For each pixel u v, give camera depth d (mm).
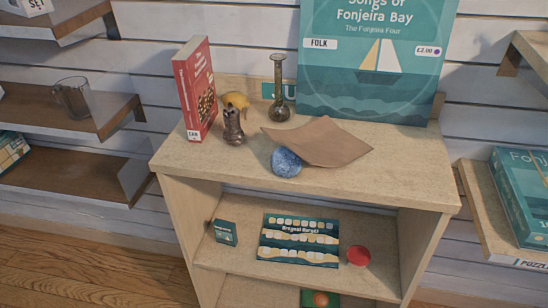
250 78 861
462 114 821
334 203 1108
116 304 1366
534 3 647
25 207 1544
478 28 694
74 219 1520
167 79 936
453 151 891
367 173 682
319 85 801
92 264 1509
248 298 1267
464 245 1107
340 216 1087
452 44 724
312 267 949
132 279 1450
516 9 659
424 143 753
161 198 1284
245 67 863
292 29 777
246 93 892
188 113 719
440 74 771
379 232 1036
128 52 906
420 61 729
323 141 754
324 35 744
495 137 841
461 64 750
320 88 804
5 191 1492
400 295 881
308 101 826
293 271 940
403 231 953
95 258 1533
